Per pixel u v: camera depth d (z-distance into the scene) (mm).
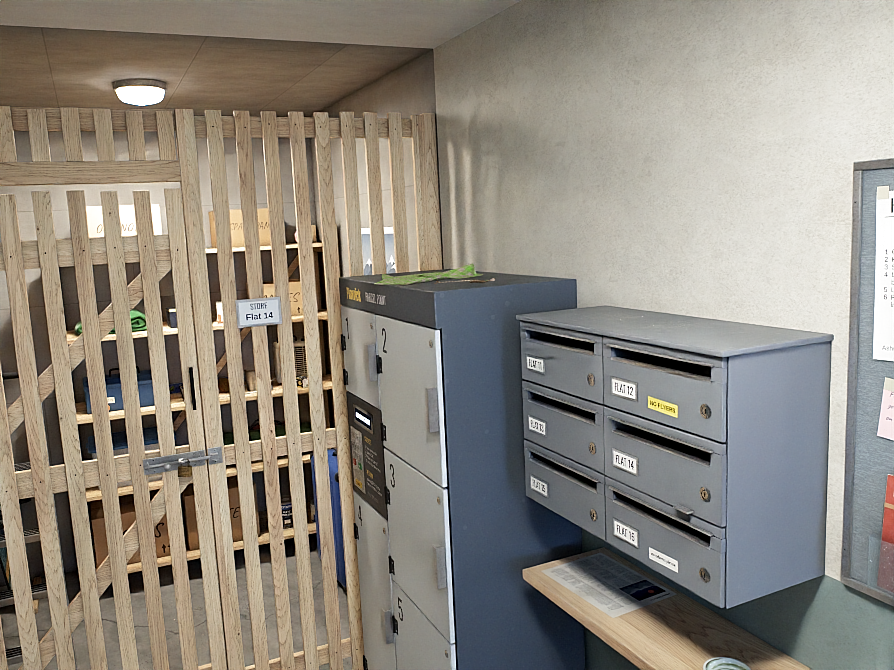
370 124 2817
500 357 2084
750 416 1374
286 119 2702
